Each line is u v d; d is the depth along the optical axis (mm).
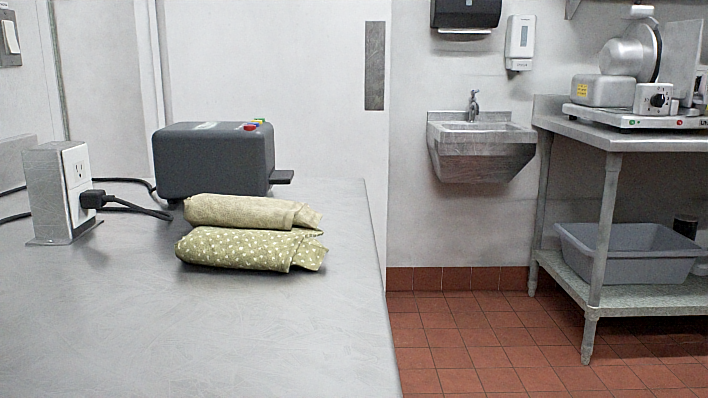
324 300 555
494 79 2354
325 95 2070
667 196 2521
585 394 1802
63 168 704
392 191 2486
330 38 2010
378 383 413
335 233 768
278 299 557
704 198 2528
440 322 2306
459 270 2596
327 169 2151
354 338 480
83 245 713
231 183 897
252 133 880
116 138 2391
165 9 1993
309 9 1983
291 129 2109
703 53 2339
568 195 2509
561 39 2311
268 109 2089
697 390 1815
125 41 2276
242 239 636
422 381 1881
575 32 2304
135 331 489
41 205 711
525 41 2219
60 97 2316
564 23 2293
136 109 2357
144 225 801
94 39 2271
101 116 2362
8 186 995
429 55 2320
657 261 2054
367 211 880
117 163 2422
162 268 637
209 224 680
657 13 2288
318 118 2095
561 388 1836
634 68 2002
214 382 413
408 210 2513
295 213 678
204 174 892
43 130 1163
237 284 593
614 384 1856
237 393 399
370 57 2025
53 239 725
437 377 1905
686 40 1764
